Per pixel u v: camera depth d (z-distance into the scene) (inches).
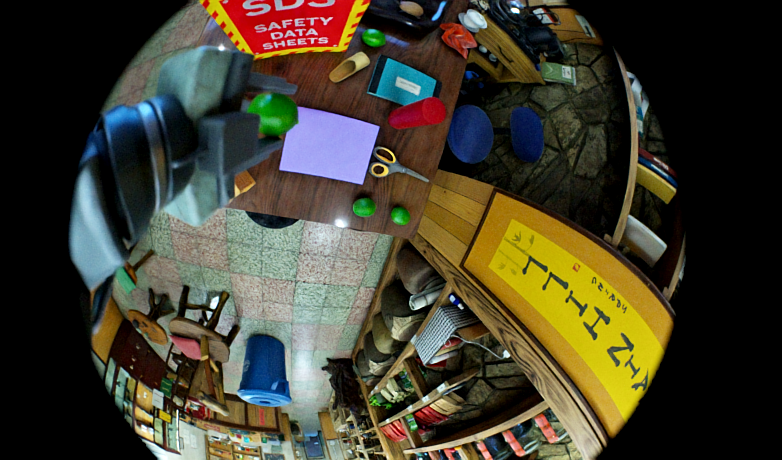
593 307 10.77
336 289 65.25
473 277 30.48
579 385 8.28
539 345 16.48
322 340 78.52
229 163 2.84
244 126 2.73
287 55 10.29
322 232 53.03
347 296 68.62
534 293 19.69
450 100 17.43
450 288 36.72
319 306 66.95
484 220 29.65
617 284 7.99
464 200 35.06
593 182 16.50
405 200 22.67
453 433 31.98
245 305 56.20
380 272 67.63
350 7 4.89
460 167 49.94
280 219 27.46
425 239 46.65
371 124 16.58
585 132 15.45
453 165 53.76
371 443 76.20
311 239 52.96
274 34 6.28
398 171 20.51
